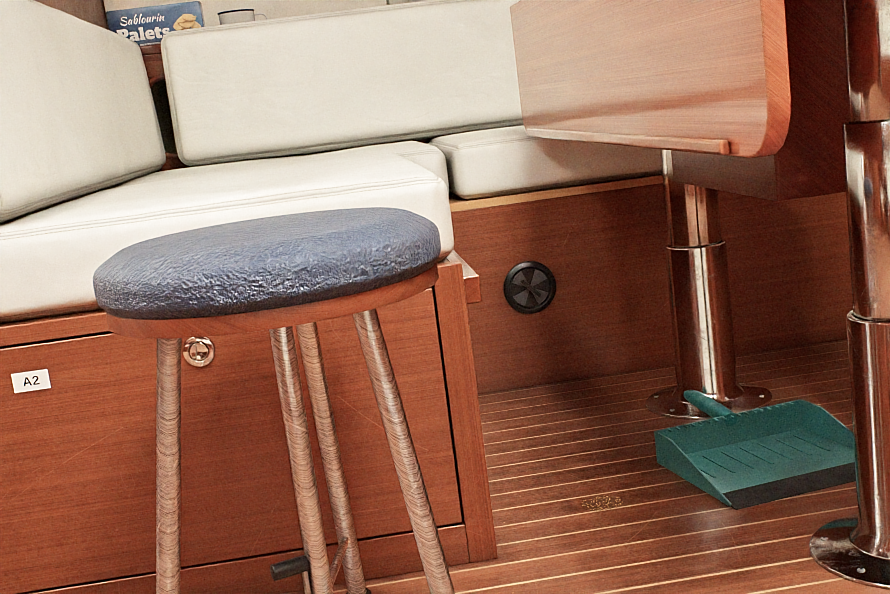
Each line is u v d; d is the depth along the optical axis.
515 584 1.252
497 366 2.066
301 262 0.863
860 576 1.156
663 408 1.818
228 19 2.530
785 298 2.104
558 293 2.055
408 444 0.962
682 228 1.766
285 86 2.406
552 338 2.068
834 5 1.237
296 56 2.399
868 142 1.107
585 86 1.468
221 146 2.409
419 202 1.251
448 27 2.430
